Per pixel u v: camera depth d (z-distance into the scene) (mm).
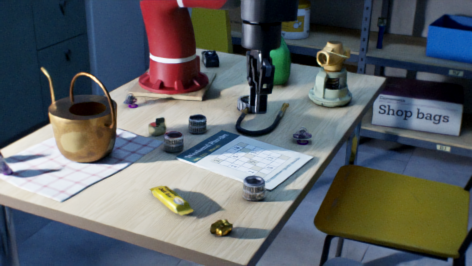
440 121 3084
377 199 1839
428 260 2347
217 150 1479
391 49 3102
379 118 3173
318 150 1500
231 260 1092
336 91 1739
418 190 1893
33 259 2311
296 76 1991
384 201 1829
